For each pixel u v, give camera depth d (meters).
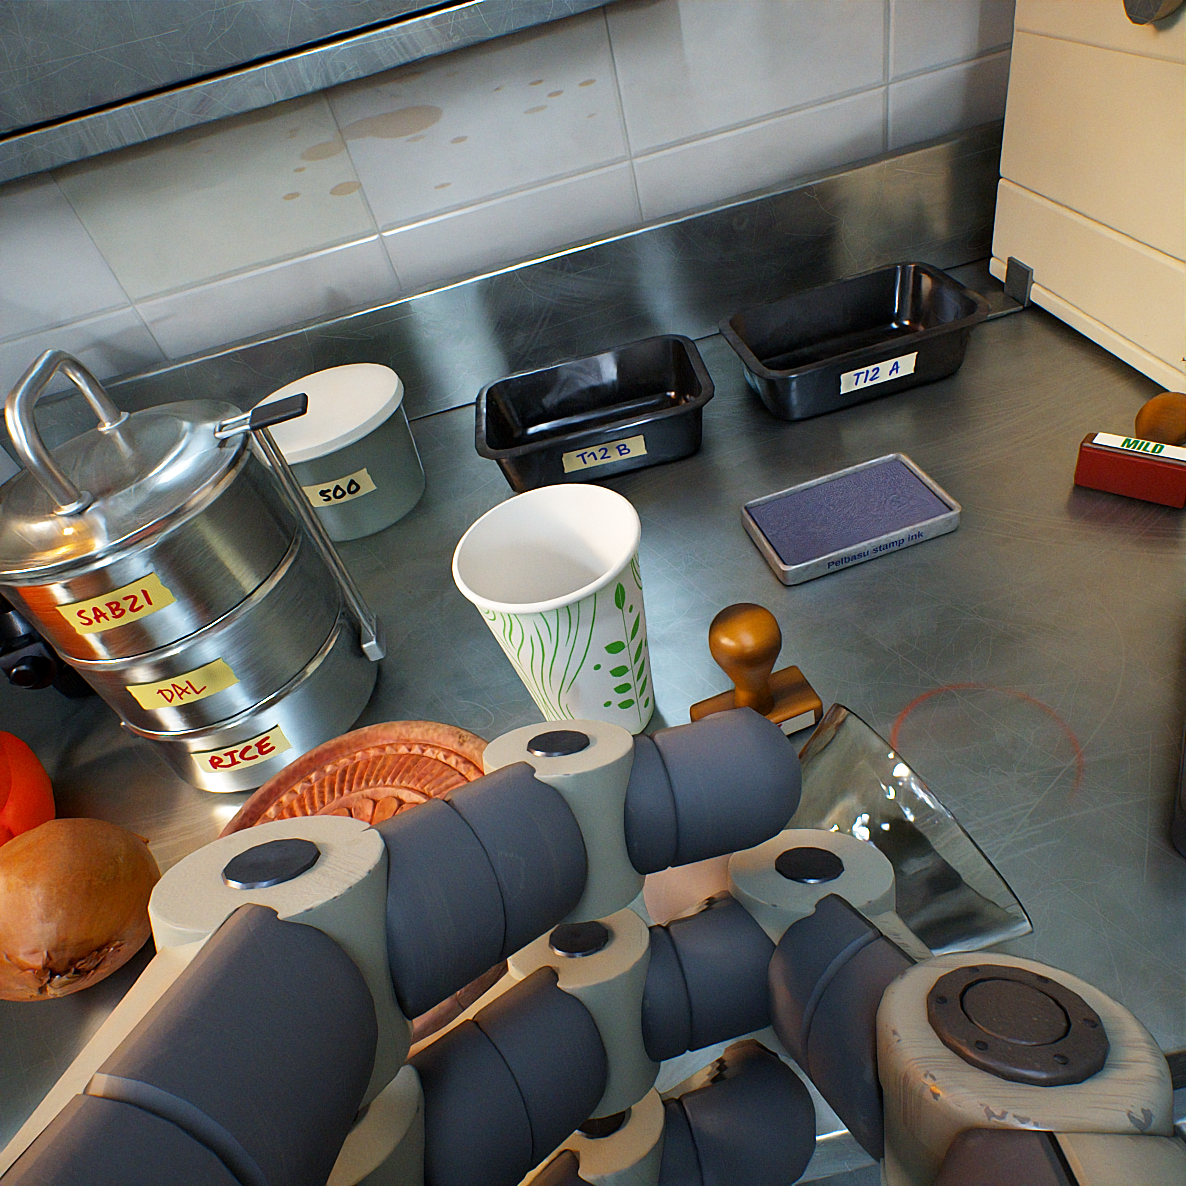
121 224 0.593
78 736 0.485
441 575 0.522
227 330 0.653
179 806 0.426
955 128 0.641
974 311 0.534
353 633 0.436
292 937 0.073
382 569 0.541
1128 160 0.466
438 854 0.090
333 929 0.077
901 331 0.616
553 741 0.114
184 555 0.334
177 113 0.523
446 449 0.640
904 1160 0.090
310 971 0.071
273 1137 0.058
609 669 0.349
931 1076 0.084
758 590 0.448
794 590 0.442
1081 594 0.396
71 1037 0.343
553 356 0.670
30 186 0.570
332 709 0.417
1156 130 0.441
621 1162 0.116
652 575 0.477
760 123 0.616
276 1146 0.058
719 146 0.622
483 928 0.091
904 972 0.100
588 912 0.107
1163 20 0.416
